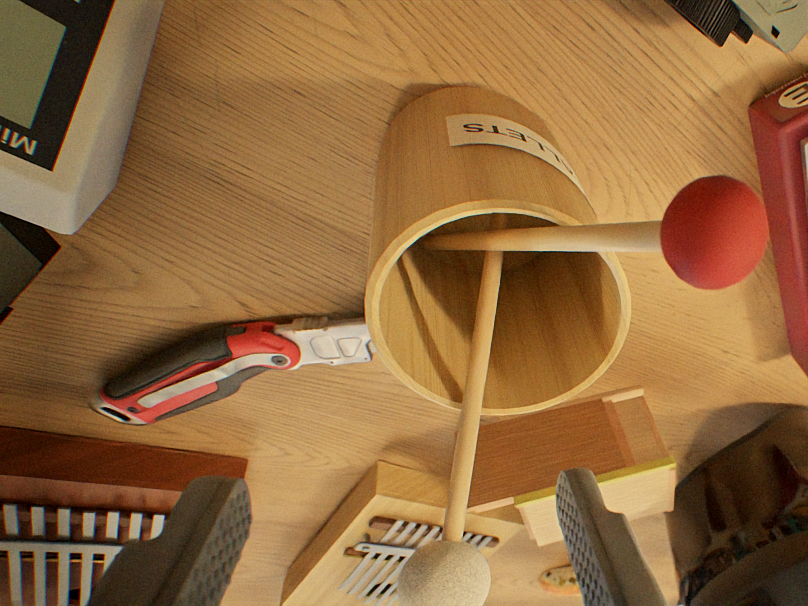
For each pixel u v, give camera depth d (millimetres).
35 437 279
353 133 225
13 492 270
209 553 113
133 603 96
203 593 109
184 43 188
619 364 382
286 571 448
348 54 205
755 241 106
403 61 211
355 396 331
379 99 219
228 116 208
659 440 378
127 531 314
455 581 179
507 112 211
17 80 152
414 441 377
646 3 222
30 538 296
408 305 218
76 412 282
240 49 194
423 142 186
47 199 168
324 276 268
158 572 102
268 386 306
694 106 260
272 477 361
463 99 210
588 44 226
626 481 353
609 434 372
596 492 160
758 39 246
